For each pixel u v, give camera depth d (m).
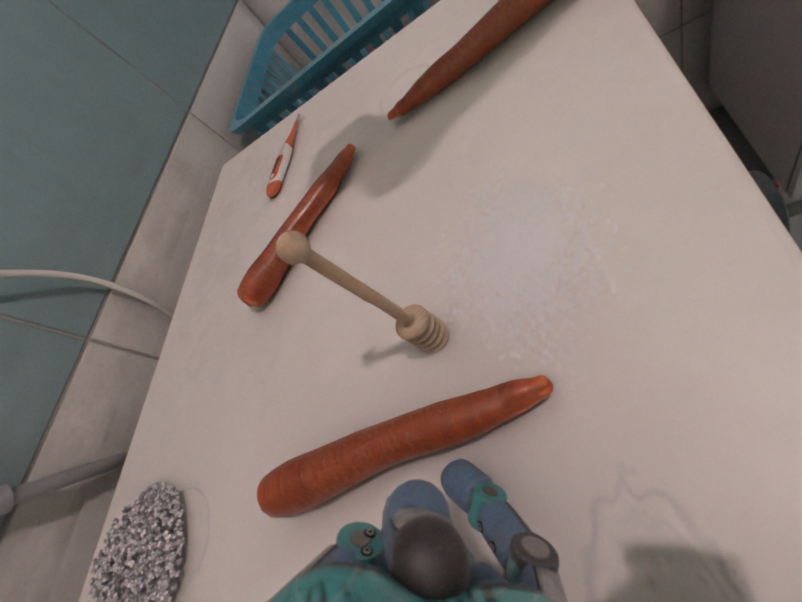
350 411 0.226
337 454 0.188
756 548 0.114
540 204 0.209
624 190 0.185
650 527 0.129
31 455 0.342
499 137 0.250
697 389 0.137
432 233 0.249
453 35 0.338
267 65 0.739
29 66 0.428
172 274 0.500
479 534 0.158
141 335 0.447
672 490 0.130
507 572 0.120
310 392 0.252
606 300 0.168
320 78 0.540
